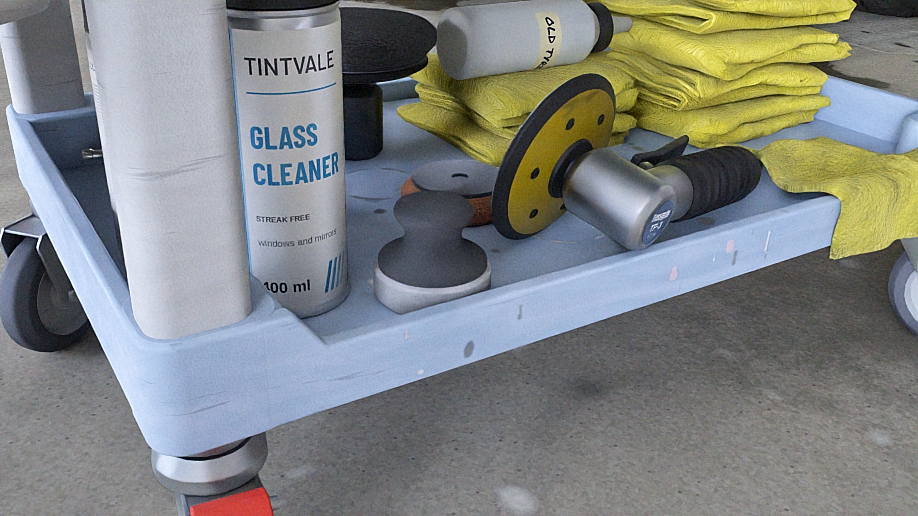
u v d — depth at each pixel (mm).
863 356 725
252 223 434
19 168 647
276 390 396
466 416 635
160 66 318
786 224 562
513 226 520
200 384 373
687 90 697
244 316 381
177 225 346
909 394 677
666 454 603
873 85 1515
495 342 460
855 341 746
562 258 532
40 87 623
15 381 657
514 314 460
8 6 306
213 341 368
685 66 710
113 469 573
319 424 622
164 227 343
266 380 391
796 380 690
